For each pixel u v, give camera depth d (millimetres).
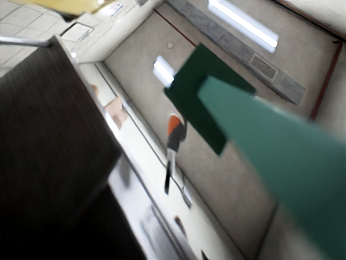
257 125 210
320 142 137
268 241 1387
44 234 432
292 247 1245
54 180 487
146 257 324
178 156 1762
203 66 619
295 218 117
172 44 2401
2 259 416
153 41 2487
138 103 2066
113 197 372
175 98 572
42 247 421
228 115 283
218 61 624
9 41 531
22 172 504
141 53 2406
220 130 513
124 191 400
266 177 154
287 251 1252
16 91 635
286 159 150
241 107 267
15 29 848
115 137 528
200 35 2467
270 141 178
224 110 306
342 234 95
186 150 1782
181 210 1222
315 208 112
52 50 713
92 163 499
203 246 1113
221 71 604
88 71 1792
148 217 388
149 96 2096
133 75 2252
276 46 2212
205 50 651
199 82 592
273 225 1435
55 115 578
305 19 2343
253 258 1375
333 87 1862
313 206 113
